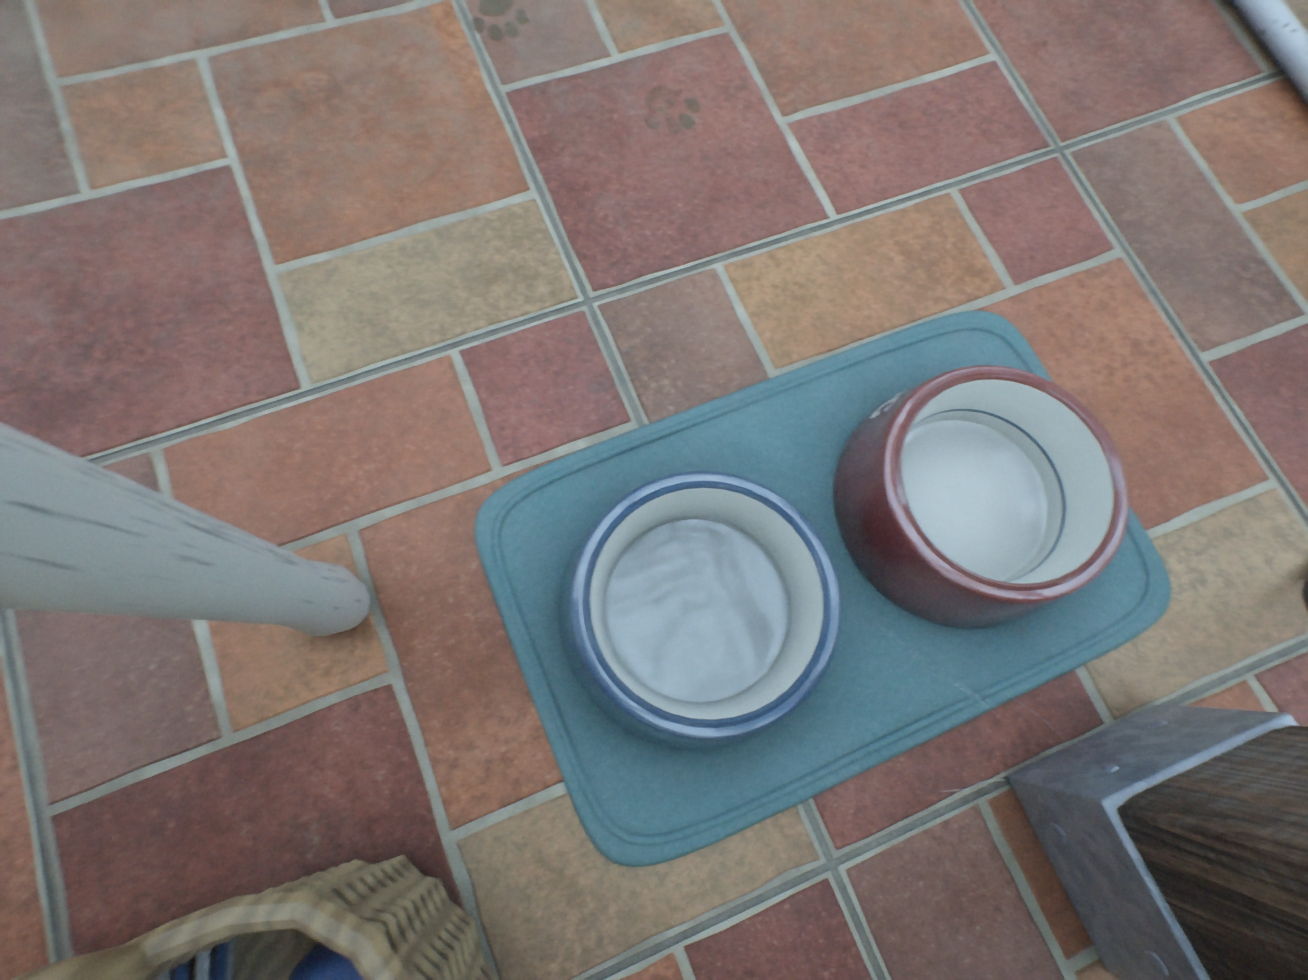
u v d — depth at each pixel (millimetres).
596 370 502
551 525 468
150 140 530
